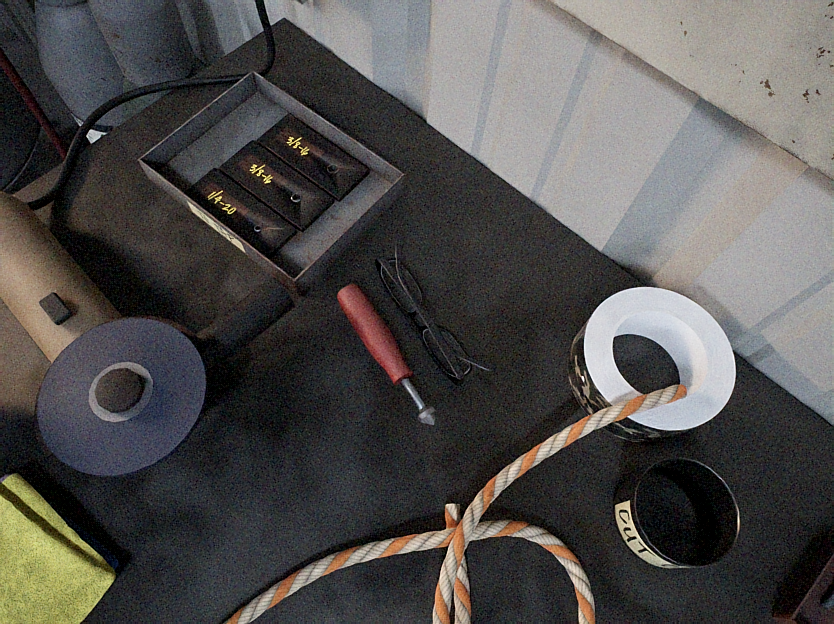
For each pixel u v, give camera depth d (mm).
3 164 1287
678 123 414
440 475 474
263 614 428
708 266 485
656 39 348
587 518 465
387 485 469
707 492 454
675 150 436
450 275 548
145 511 453
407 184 588
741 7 304
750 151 415
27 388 488
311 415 489
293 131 599
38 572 417
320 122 588
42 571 418
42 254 475
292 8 658
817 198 380
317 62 650
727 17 312
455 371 491
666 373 518
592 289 549
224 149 594
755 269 453
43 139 1699
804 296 441
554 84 469
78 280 474
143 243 549
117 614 424
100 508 453
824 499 479
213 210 557
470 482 472
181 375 424
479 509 434
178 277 536
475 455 481
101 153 588
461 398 501
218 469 468
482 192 588
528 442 488
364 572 442
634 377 515
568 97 468
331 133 590
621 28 359
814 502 477
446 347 499
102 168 581
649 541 412
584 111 471
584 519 465
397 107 629
